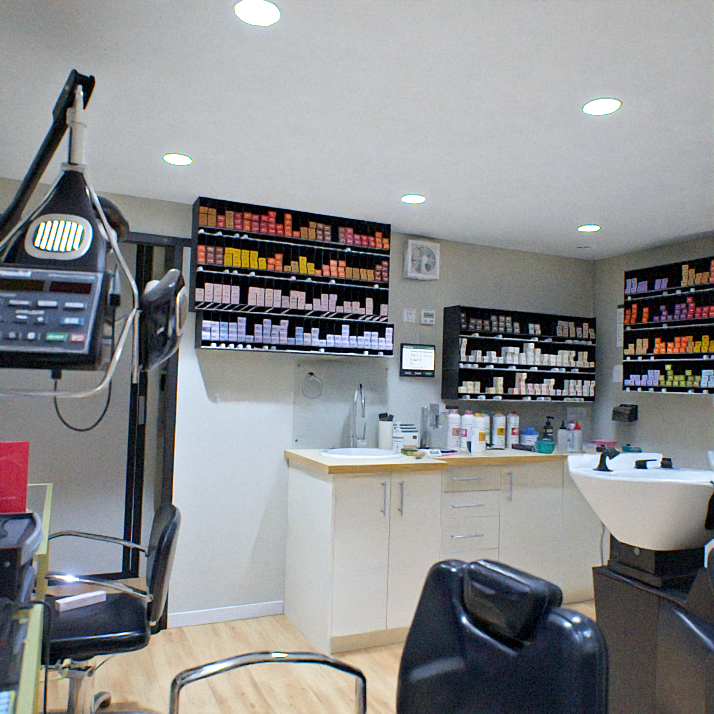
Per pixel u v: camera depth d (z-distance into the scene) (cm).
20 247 143.3
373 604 308.6
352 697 264.2
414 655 138.1
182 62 185.7
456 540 348.2
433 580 139.2
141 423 415.8
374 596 308.9
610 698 244.4
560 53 173.9
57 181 156.1
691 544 234.2
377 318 362.0
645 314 391.7
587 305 452.9
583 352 427.1
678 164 256.3
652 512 226.2
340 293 360.6
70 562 395.3
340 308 355.0
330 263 353.2
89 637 205.0
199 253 323.9
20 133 245.8
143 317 148.5
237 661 128.7
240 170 281.5
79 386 399.6
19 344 124.0
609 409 436.8
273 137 241.5
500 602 118.7
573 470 253.4
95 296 133.8
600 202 312.3
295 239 349.4
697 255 381.0
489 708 116.0
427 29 164.2
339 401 372.4
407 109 212.8
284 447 358.0
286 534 357.3
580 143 237.6
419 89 198.0
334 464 302.3
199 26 166.2
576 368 429.8
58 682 268.8
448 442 390.2
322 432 367.6
